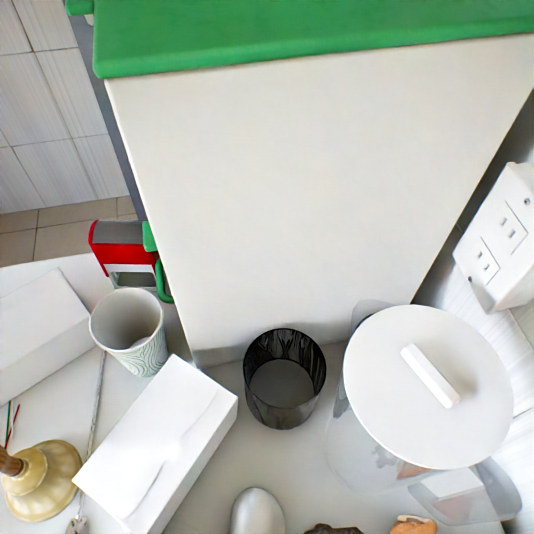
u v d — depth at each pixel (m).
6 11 1.125
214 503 0.469
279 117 0.264
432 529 0.396
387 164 0.318
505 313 0.429
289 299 0.452
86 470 0.420
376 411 0.303
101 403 0.528
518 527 0.467
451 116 0.293
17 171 1.528
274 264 0.393
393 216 0.372
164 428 0.440
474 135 0.312
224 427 0.478
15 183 1.568
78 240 1.601
